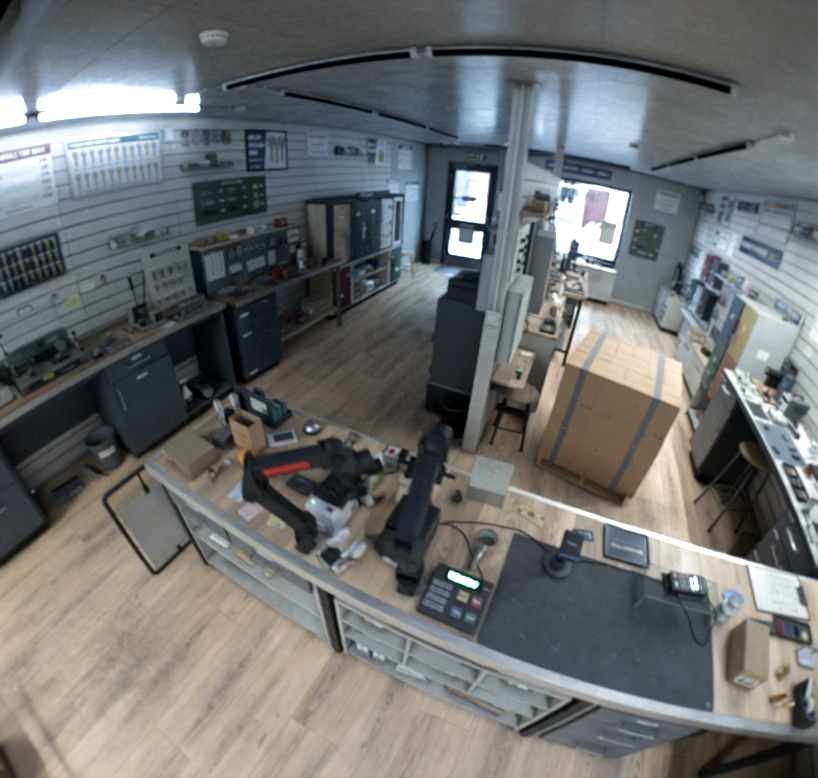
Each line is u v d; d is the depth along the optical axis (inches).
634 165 167.52
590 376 85.57
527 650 35.78
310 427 65.36
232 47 41.24
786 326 82.41
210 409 123.35
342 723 50.85
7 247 61.78
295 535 45.55
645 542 47.35
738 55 21.93
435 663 46.18
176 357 123.43
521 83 59.22
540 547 47.75
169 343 118.97
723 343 108.51
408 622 38.98
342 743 47.91
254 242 134.40
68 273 80.51
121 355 84.02
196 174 107.60
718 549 78.59
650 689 30.02
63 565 66.89
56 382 70.42
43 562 65.96
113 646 54.94
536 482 101.82
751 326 89.38
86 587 64.00
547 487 100.19
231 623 64.36
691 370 146.45
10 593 56.61
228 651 59.43
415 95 83.11
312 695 54.59
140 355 90.12
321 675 57.90
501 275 82.14
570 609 39.75
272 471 37.12
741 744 37.93
